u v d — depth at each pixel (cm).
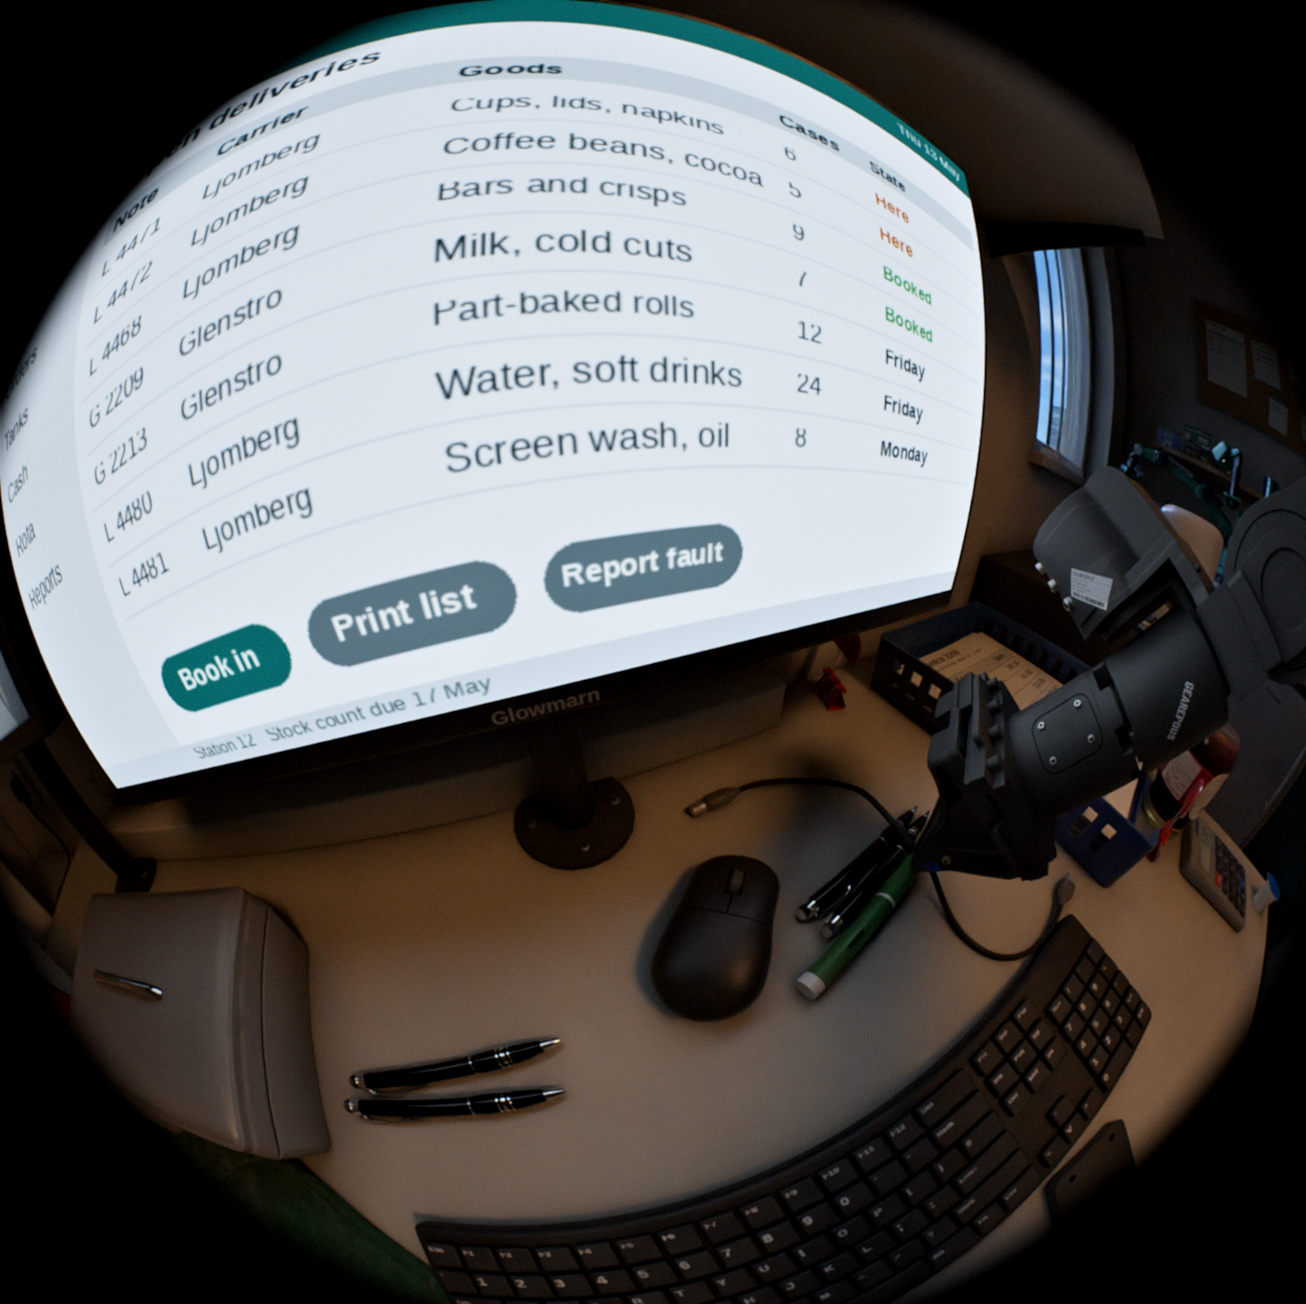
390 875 22.2
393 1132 6.9
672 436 11.7
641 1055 13.8
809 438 13.5
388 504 9.3
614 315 9.0
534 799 28.6
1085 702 10.0
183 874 15.1
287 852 21.5
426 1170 5.4
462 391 8.7
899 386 13.6
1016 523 50.0
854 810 27.3
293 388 6.3
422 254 5.9
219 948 7.9
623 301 8.8
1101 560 9.2
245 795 20.3
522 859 24.8
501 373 8.8
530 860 24.7
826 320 11.0
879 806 22.9
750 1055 13.5
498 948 18.9
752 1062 13.1
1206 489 32.3
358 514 9.1
